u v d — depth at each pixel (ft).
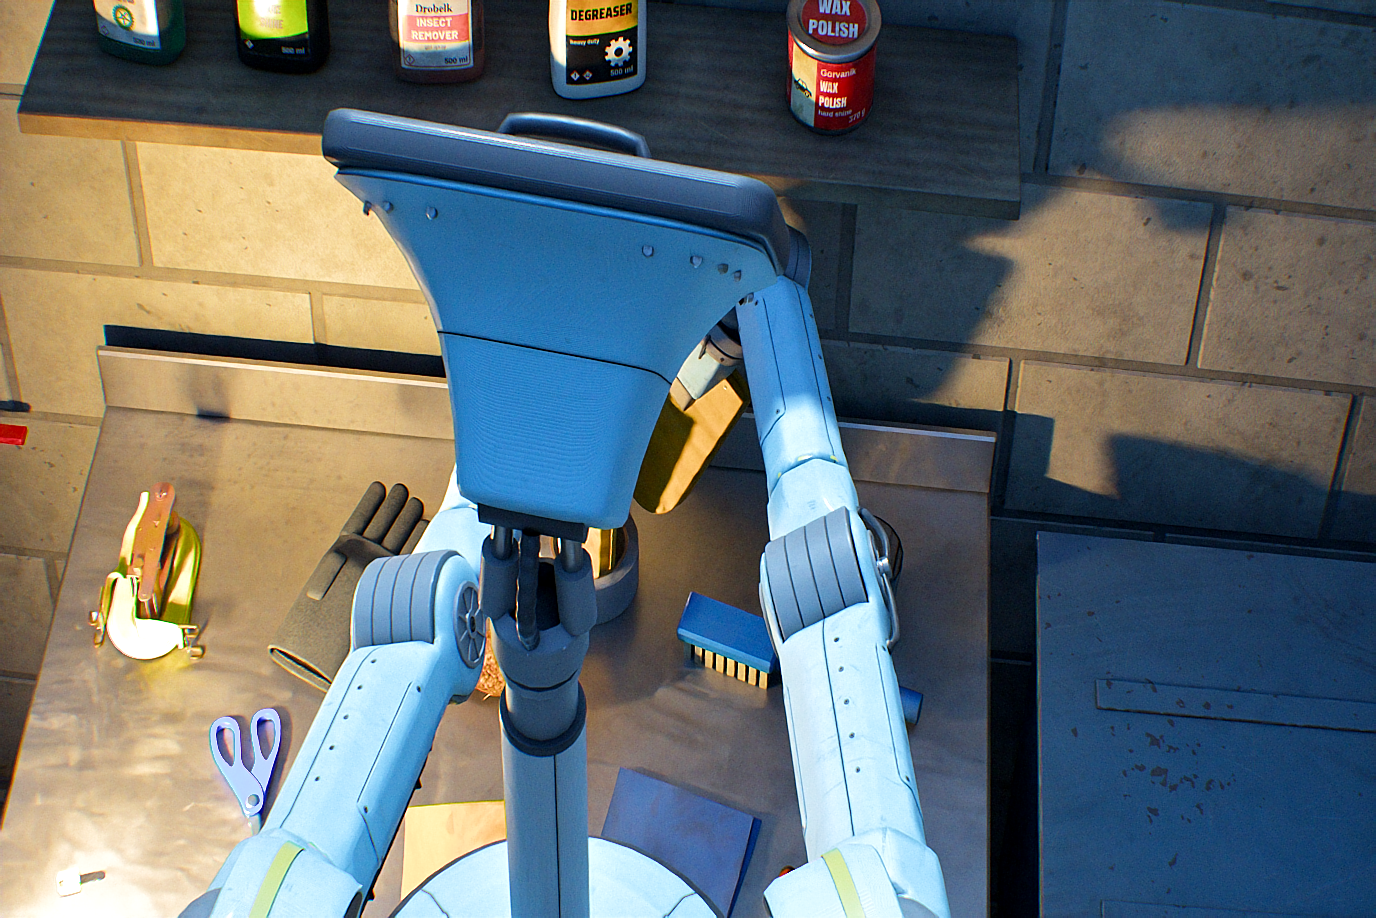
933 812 7.937
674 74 7.507
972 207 7.263
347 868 5.812
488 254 4.008
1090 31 7.623
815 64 7.215
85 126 7.382
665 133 7.355
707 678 8.228
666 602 8.407
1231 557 8.384
